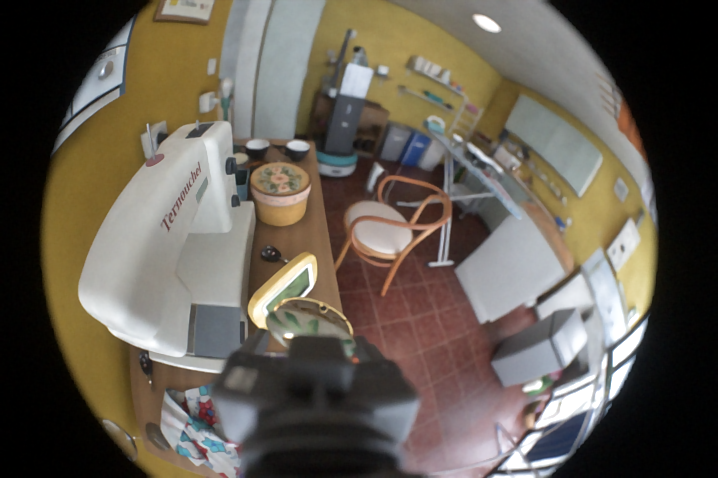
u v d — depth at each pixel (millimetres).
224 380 65
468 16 716
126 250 82
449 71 1793
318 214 580
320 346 91
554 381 941
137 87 139
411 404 72
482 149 2297
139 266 92
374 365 109
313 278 395
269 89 1400
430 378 989
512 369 904
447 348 1157
